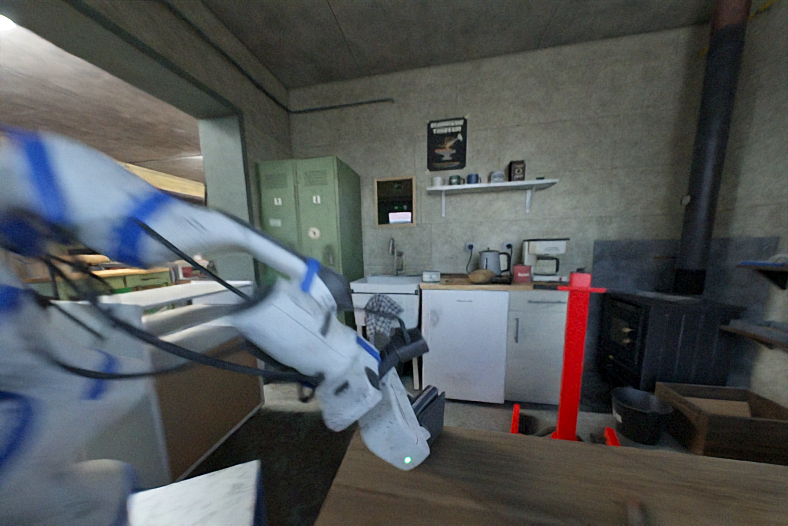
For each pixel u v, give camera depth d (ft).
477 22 4.991
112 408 1.137
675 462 1.256
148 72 3.996
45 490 0.903
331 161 5.360
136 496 1.735
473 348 5.035
